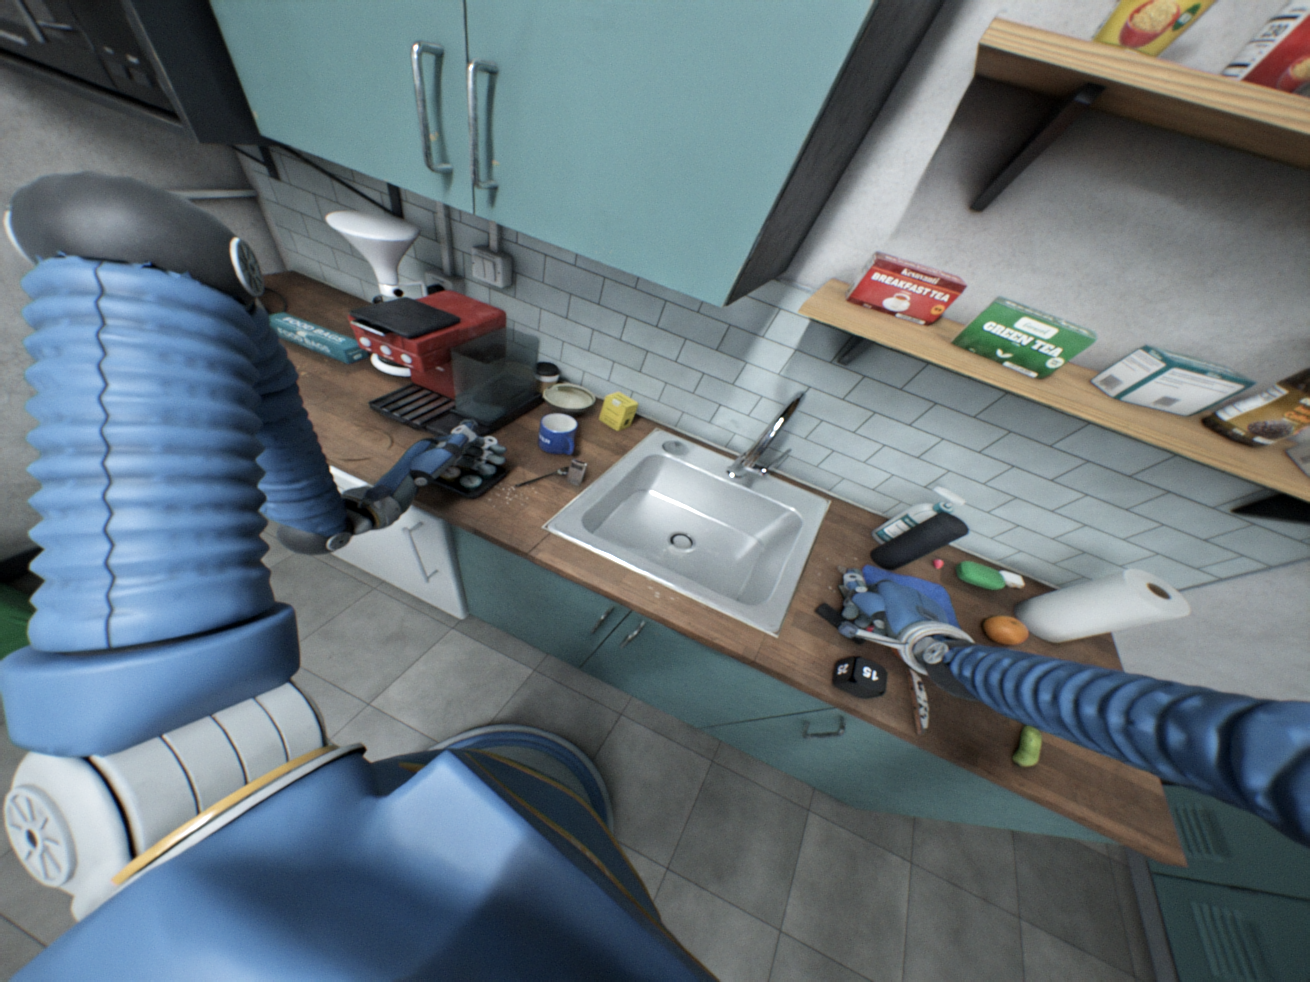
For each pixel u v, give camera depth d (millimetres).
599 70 449
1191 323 631
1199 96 376
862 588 737
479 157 565
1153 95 395
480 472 879
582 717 1380
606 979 256
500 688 1387
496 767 597
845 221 706
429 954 214
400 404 969
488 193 596
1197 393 608
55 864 230
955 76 551
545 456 999
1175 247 583
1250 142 452
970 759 710
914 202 655
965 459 917
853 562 976
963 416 853
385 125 584
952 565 1043
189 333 276
